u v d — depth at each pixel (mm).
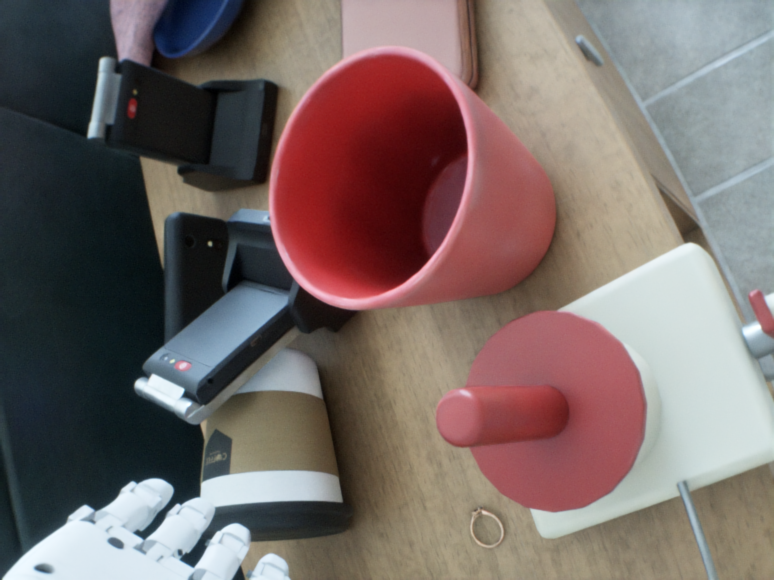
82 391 475
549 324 231
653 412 246
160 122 368
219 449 344
